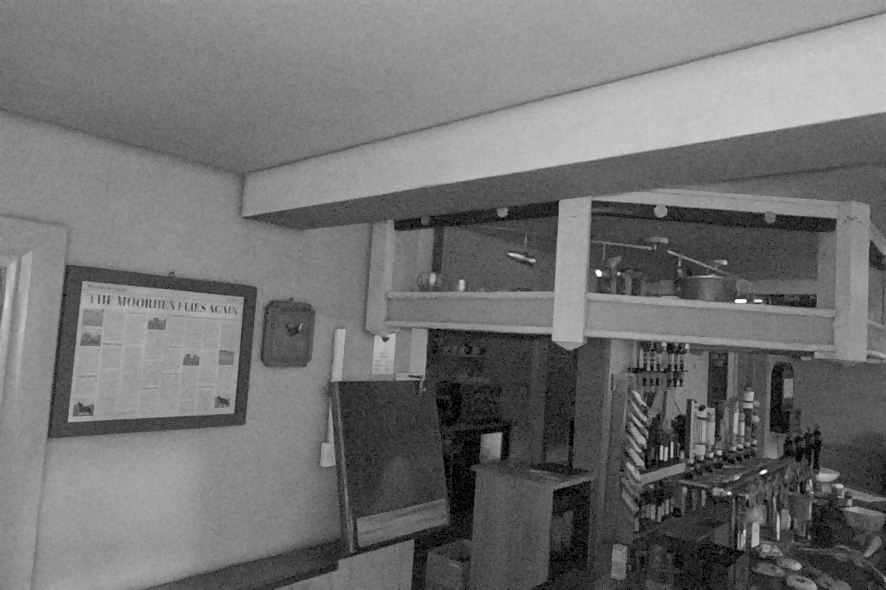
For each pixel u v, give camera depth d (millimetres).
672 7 914
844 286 1915
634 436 3778
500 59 1119
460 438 6604
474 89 1261
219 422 2010
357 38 1075
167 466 1903
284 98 1379
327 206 1809
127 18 1057
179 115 1539
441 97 1314
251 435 2119
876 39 892
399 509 2374
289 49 1134
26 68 1304
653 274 4097
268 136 1662
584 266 1866
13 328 1591
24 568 1605
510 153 1327
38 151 1639
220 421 2013
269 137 1670
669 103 1095
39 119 1640
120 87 1377
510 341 7443
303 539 2283
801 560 2449
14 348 1592
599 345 3977
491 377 7588
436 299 2289
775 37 980
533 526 3591
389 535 2306
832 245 1964
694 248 2986
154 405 1867
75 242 1707
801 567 2366
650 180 1310
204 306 1980
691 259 3051
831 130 962
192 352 1953
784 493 2979
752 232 2516
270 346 2150
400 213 1842
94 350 1739
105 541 1771
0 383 1569
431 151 1491
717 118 1036
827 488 3872
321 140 1667
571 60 1105
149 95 1415
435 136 1486
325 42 1098
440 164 1466
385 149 1606
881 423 6819
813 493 3278
